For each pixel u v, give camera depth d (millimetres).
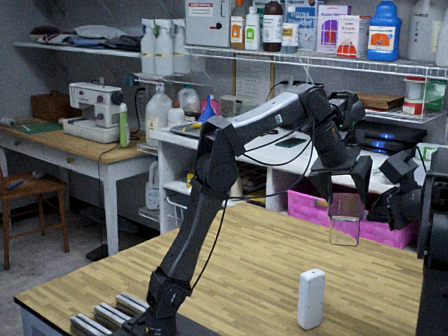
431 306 726
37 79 3723
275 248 1650
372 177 1792
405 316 1290
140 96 3233
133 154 2820
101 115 2944
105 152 2780
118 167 2805
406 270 1519
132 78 2878
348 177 1803
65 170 3920
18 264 3180
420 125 2204
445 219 705
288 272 1501
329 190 1257
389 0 1919
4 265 3099
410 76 1944
